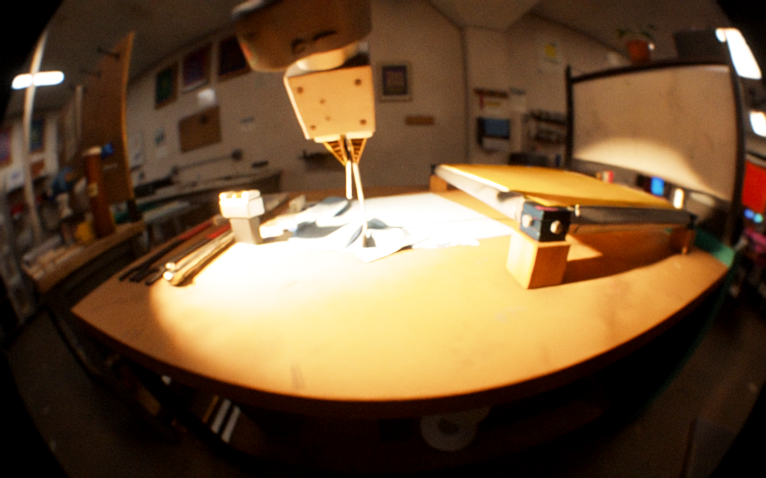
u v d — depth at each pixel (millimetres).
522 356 165
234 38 1755
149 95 1865
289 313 237
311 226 507
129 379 530
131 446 310
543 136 2202
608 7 927
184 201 1867
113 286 243
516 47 1917
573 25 1610
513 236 285
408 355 183
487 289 266
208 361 158
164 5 769
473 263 330
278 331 209
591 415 476
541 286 254
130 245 546
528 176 605
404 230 466
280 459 464
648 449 265
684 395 344
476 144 2225
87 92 311
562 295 235
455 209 608
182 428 479
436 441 539
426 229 467
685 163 309
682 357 266
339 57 147
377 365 174
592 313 194
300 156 2395
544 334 184
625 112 522
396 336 205
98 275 401
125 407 482
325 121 206
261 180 2053
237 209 386
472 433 548
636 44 337
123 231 494
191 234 489
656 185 1837
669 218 235
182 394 736
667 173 395
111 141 440
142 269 303
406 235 425
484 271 307
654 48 1054
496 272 302
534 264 242
